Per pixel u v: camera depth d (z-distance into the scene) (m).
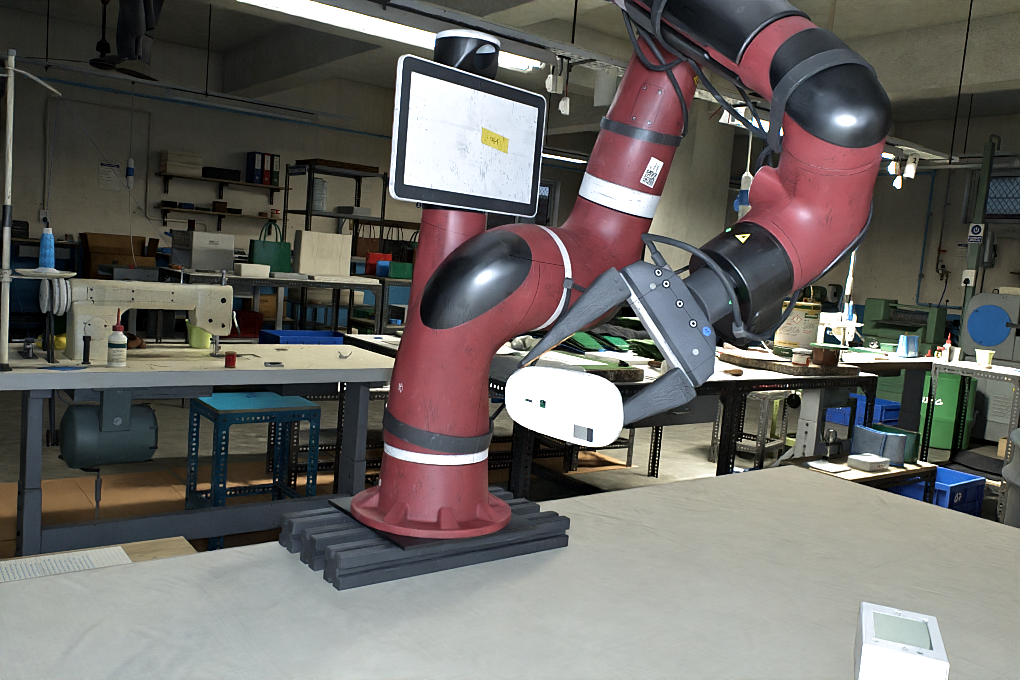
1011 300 6.399
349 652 0.813
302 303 7.555
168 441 4.511
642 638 0.898
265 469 4.117
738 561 1.165
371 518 1.039
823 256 0.771
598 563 1.111
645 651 0.868
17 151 8.219
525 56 2.930
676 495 1.478
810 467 3.091
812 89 0.698
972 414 6.188
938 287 9.530
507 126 1.091
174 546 1.803
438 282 0.996
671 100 1.062
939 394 6.120
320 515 1.083
